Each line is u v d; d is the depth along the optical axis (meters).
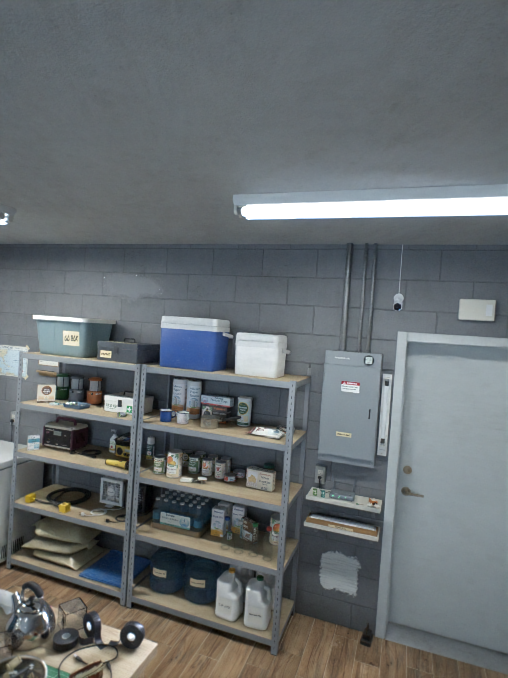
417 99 1.147
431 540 3.012
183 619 2.990
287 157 1.591
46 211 2.684
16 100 1.303
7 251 4.077
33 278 3.971
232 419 2.992
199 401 3.285
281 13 0.870
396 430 2.914
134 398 3.064
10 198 2.435
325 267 3.093
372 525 2.963
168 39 0.974
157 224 2.831
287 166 1.678
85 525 3.197
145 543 3.562
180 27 0.932
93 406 3.468
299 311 3.153
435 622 2.999
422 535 3.031
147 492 3.383
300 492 3.058
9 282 4.066
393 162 1.570
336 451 2.933
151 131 1.452
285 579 3.172
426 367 3.031
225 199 2.170
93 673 1.299
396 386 2.916
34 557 3.461
